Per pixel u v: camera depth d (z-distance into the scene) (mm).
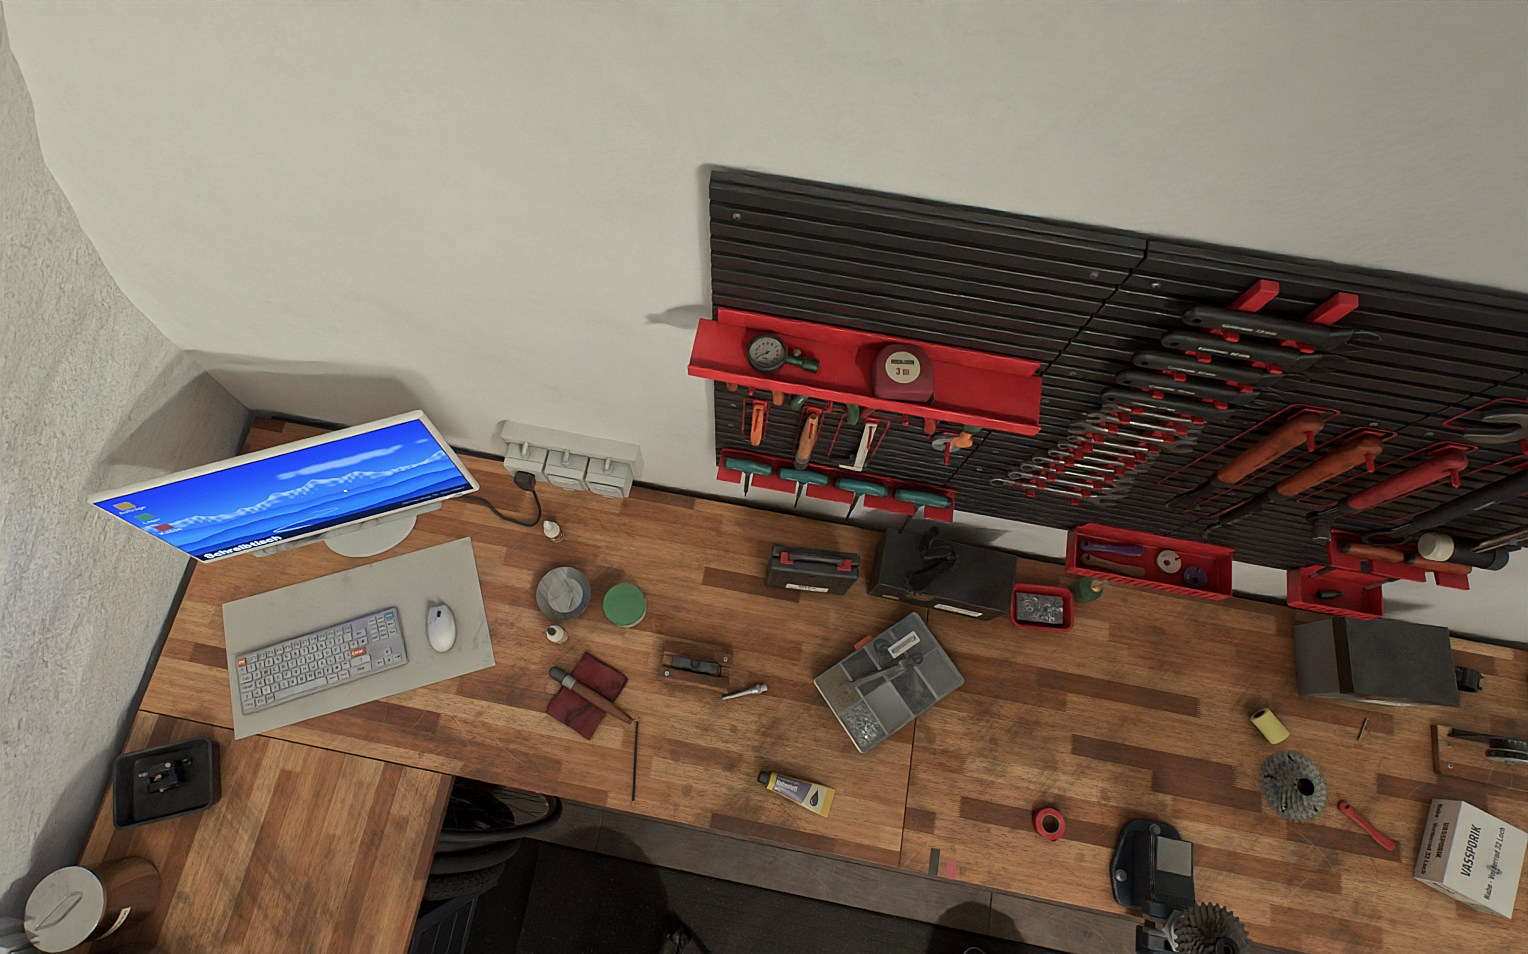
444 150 893
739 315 1043
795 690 1809
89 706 1706
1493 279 776
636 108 776
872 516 1903
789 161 806
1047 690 1809
